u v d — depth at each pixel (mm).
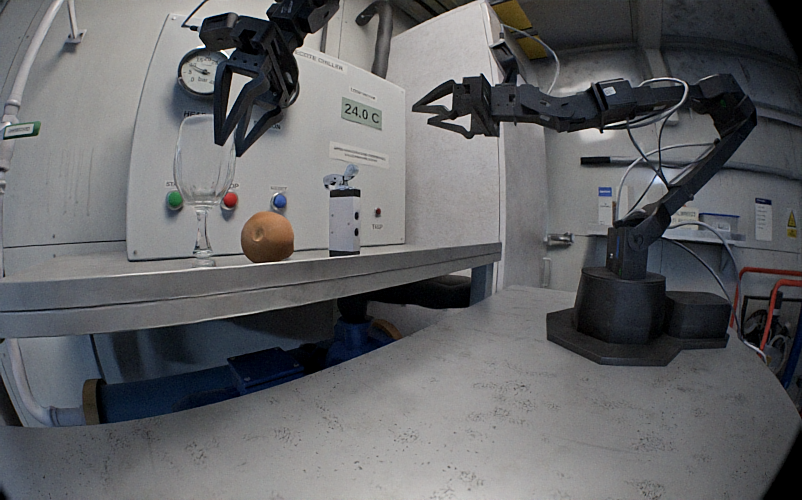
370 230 639
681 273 866
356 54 937
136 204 300
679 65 674
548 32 1086
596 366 209
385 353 281
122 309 131
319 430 156
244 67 196
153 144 308
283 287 226
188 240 365
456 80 759
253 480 103
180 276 164
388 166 667
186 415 142
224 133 218
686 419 90
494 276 722
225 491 89
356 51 935
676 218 786
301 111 489
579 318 282
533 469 109
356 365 253
